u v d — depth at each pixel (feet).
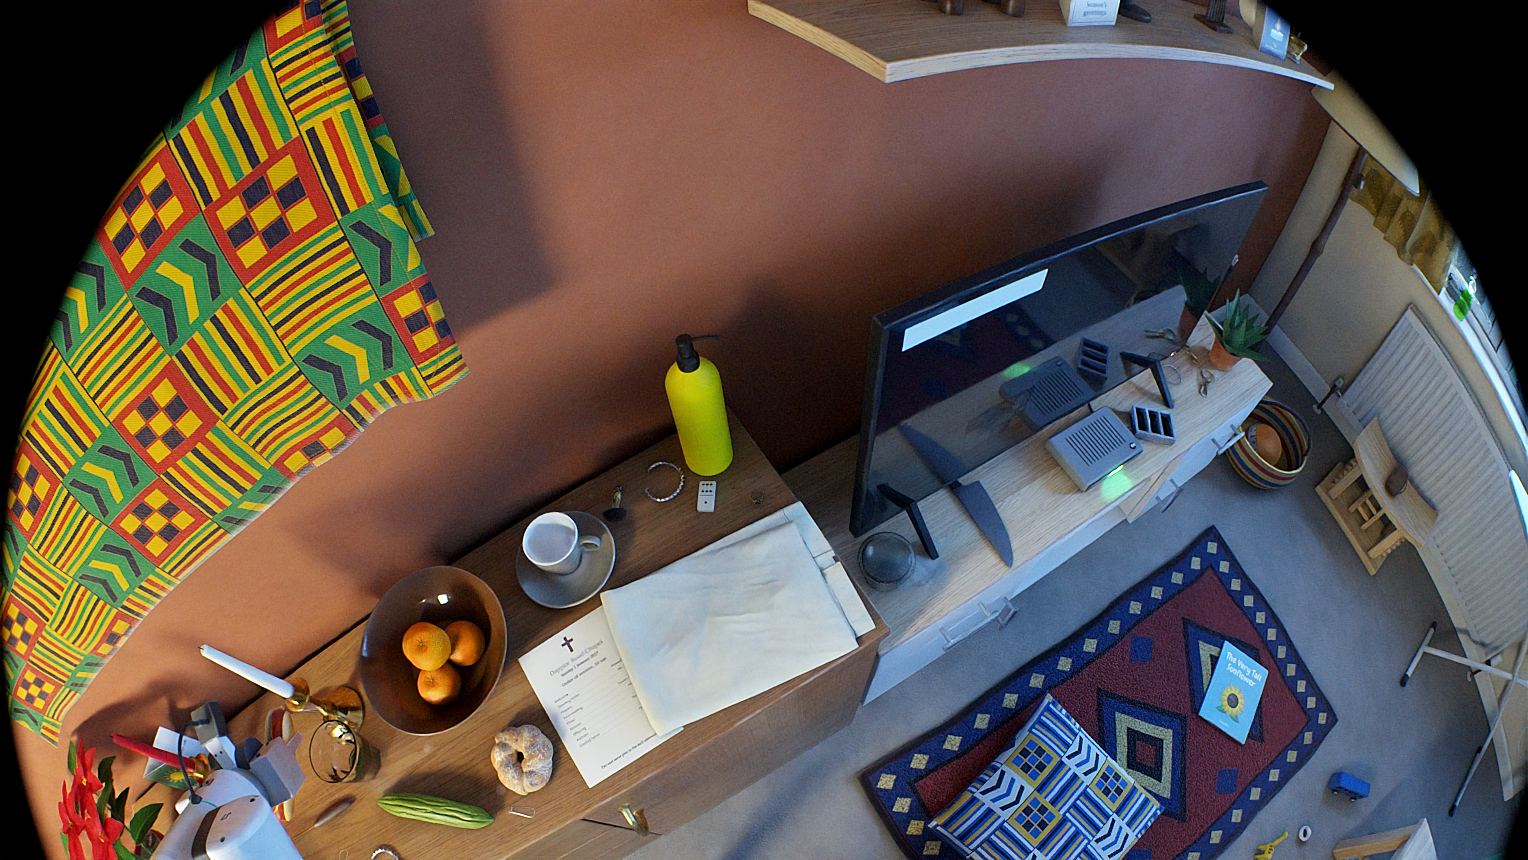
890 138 2.574
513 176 1.891
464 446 2.844
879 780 5.460
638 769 2.995
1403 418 5.196
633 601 3.209
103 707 2.277
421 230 1.791
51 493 1.162
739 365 3.480
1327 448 6.464
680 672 3.109
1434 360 4.290
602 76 1.719
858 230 3.032
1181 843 5.126
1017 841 4.893
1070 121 2.912
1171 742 5.442
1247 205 3.060
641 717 3.066
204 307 1.286
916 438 3.466
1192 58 1.727
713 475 3.472
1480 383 3.785
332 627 3.232
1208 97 3.059
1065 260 2.696
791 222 2.779
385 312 1.759
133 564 1.689
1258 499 6.241
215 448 1.658
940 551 4.361
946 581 4.292
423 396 2.111
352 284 1.602
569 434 3.201
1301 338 6.468
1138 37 1.645
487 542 3.398
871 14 1.572
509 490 3.277
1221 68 2.772
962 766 5.479
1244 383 4.808
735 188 2.456
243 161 1.021
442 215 1.858
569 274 2.405
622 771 2.994
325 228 1.399
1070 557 5.859
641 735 3.039
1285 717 5.431
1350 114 2.567
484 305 2.292
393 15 1.095
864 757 5.561
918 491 4.108
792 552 3.285
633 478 3.484
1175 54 1.689
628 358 2.995
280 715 2.414
